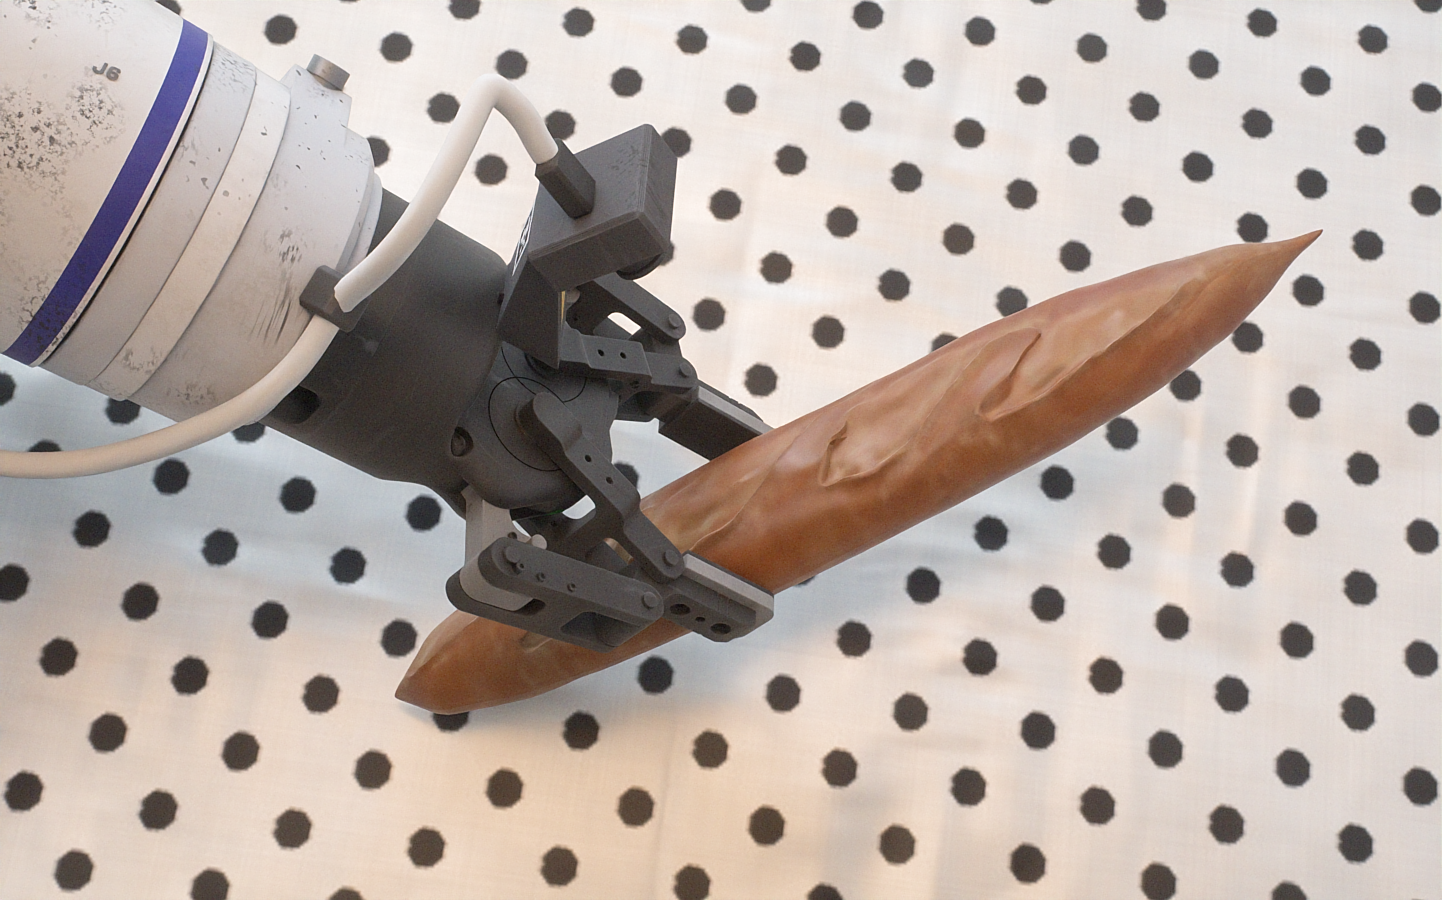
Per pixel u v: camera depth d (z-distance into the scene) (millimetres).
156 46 407
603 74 663
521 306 448
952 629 605
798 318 637
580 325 549
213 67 419
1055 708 599
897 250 648
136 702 580
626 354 519
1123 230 656
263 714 582
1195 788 593
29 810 568
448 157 391
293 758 578
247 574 596
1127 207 659
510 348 495
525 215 643
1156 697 602
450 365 450
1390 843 592
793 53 670
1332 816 593
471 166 648
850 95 666
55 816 568
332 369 439
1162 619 611
